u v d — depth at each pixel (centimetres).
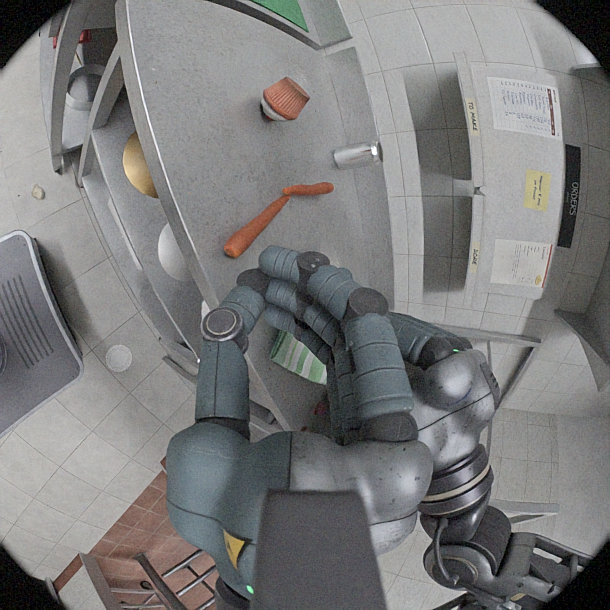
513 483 48.5
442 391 12.8
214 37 16.1
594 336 30.3
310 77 36.4
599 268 28.8
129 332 86.3
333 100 46.4
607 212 20.2
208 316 16.5
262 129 29.3
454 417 13.7
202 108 20.1
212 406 12.0
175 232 24.5
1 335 25.4
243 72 22.7
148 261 49.9
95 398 70.7
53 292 48.6
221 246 27.7
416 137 46.5
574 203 27.1
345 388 14.4
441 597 23.8
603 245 25.2
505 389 73.4
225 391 12.8
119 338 82.1
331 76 43.4
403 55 31.7
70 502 45.4
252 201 30.9
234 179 27.3
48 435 47.0
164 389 103.5
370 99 44.0
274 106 25.3
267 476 6.7
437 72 30.9
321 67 39.2
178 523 6.8
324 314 18.0
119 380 81.9
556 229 34.6
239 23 17.6
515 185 37.0
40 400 35.5
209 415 11.6
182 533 6.6
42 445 43.0
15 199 31.7
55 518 33.3
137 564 62.8
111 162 34.9
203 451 8.1
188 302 62.1
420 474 6.8
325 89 42.4
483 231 42.4
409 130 46.2
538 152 27.7
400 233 67.1
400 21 23.9
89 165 43.2
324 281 15.4
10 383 26.8
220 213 26.7
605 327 25.8
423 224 61.1
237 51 20.2
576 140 17.6
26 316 33.3
